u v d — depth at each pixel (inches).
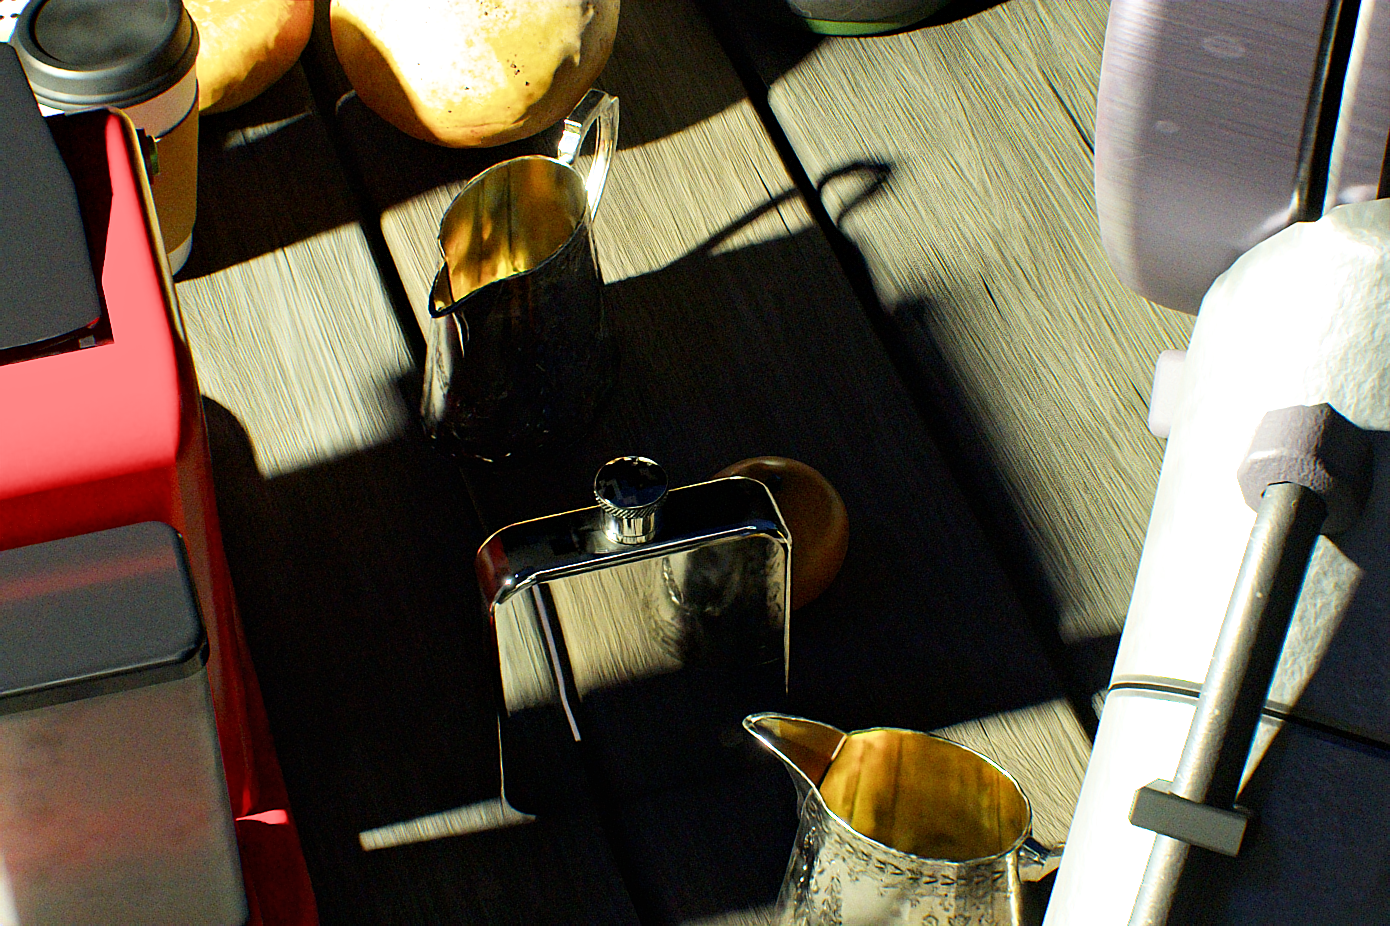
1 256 36.81
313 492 45.29
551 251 46.81
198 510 36.89
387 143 50.20
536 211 46.21
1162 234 13.67
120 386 35.92
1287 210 13.26
